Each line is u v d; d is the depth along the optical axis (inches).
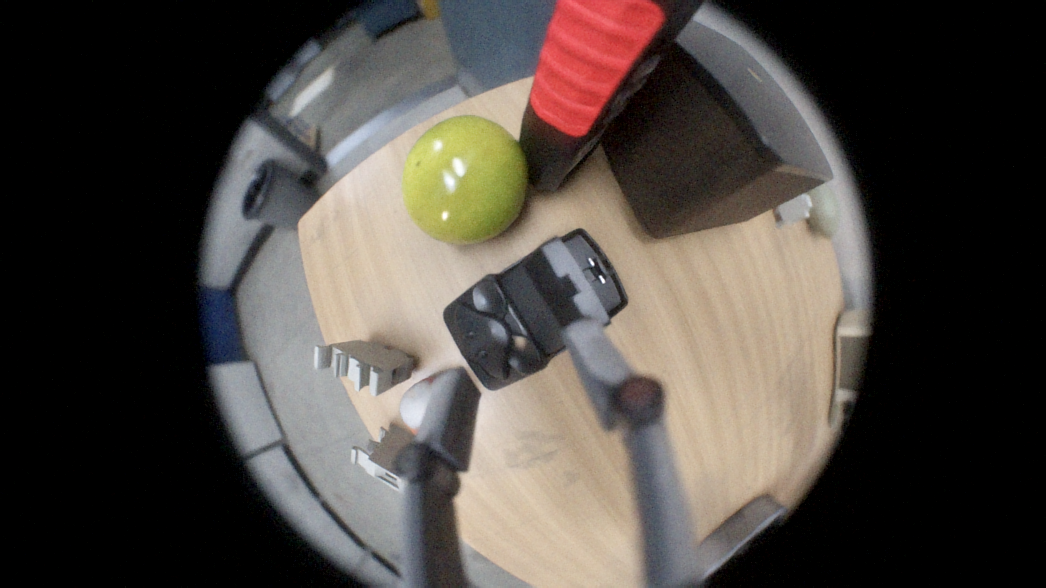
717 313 5.51
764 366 5.41
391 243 5.46
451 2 13.42
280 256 33.24
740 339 5.47
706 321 5.48
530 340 4.09
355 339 5.23
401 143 5.73
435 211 3.46
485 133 3.20
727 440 5.19
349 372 3.60
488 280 4.18
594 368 2.17
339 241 5.44
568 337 2.90
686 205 3.38
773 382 5.37
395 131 35.91
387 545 27.77
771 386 5.36
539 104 2.80
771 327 5.53
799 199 4.36
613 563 4.66
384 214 5.53
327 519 23.11
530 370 4.16
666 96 2.46
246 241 27.09
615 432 5.20
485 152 3.20
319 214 5.49
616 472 5.09
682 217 3.69
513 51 14.79
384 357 4.39
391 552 27.46
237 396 19.01
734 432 5.21
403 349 5.26
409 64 38.12
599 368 2.14
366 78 37.84
